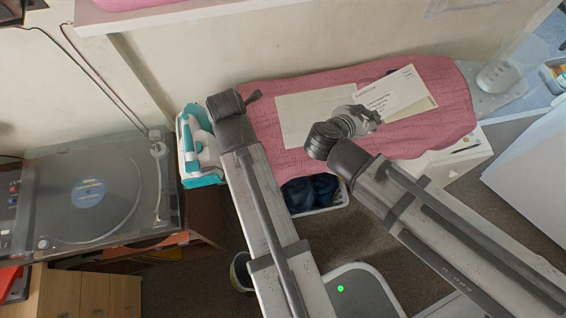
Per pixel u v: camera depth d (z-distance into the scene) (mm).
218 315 1516
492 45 1121
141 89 897
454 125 908
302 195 1608
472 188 1753
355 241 1645
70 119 953
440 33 998
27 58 725
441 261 446
